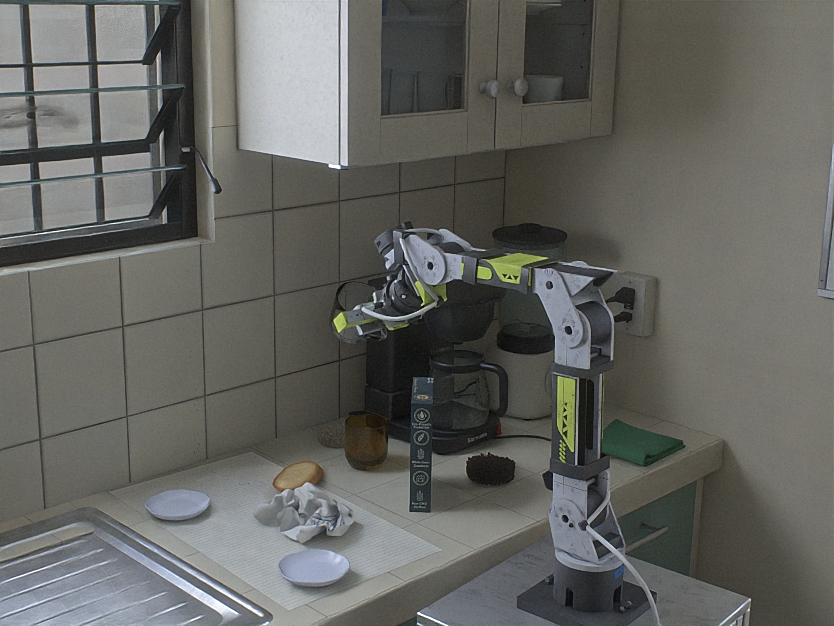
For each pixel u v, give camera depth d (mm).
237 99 2060
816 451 2186
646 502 2157
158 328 2045
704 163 2250
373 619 1693
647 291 2354
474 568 1835
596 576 1586
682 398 2376
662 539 2263
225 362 2163
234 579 1734
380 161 1936
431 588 1771
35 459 1928
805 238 2129
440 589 1786
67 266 1900
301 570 1747
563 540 1612
